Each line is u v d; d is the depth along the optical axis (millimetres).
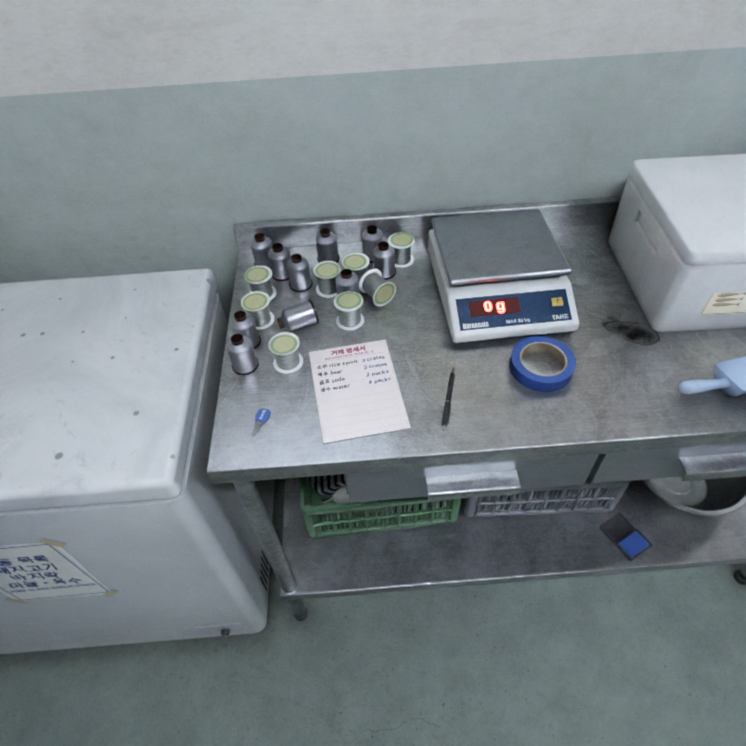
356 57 1009
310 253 1249
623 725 1360
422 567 1412
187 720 1402
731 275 945
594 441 900
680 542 1428
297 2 938
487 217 1151
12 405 982
